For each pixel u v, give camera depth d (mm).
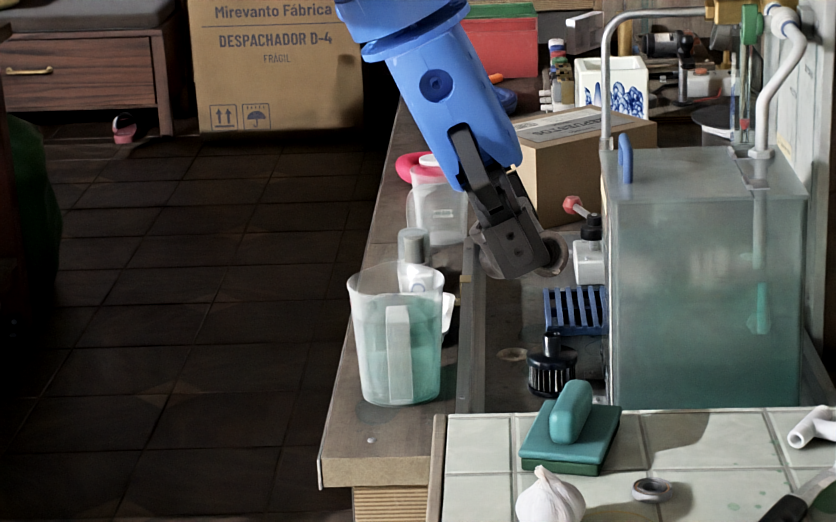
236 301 4226
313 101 5691
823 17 1560
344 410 1600
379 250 2059
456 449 1369
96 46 5713
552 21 3736
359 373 1622
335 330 4000
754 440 1363
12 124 4222
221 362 3837
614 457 1343
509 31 2921
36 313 4207
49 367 3856
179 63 6003
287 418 3521
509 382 1642
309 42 5624
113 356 3904
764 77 1914
